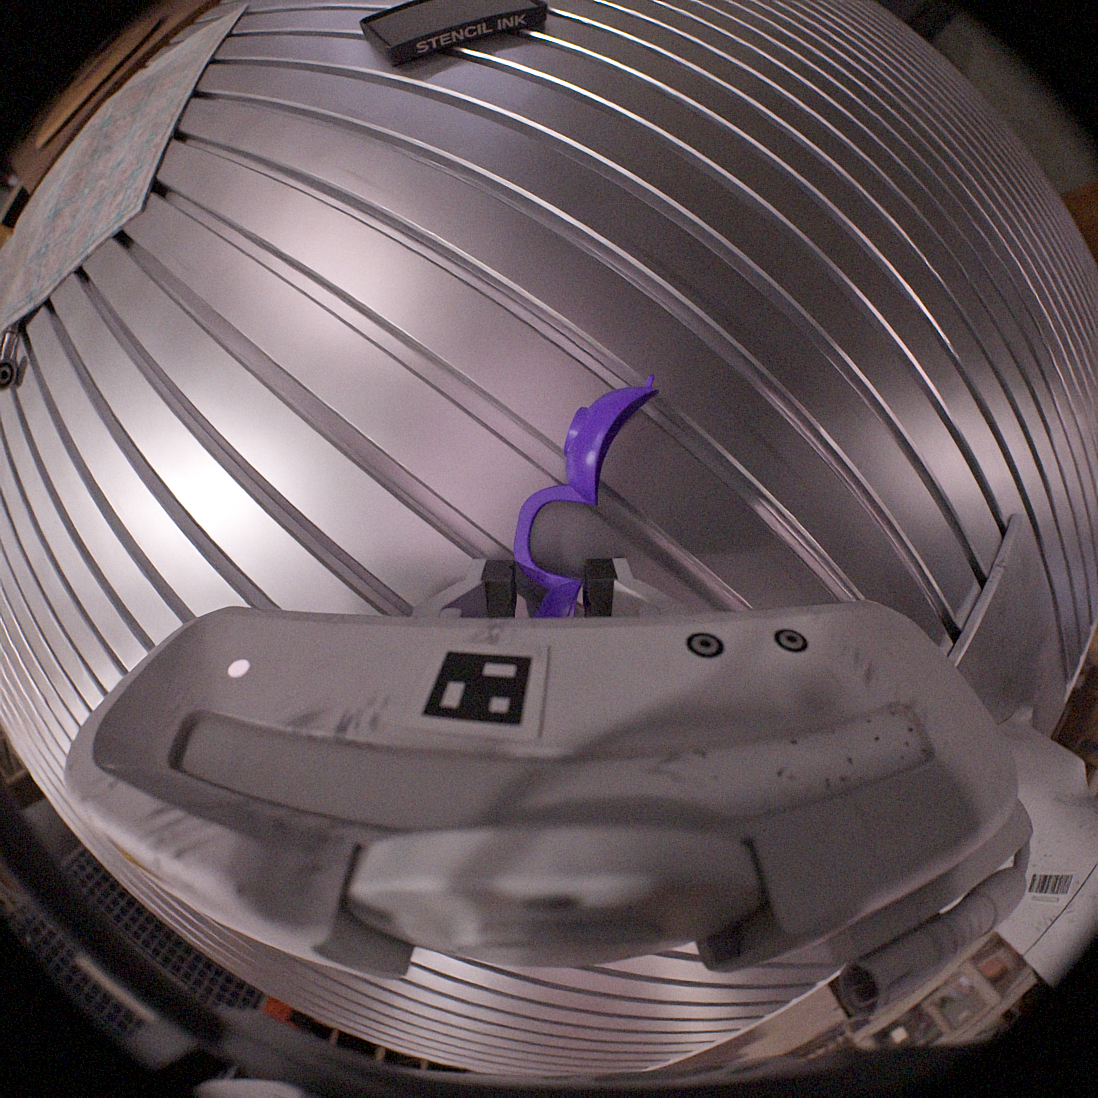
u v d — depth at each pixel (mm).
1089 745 590
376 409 139
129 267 119
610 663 77
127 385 129
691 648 80
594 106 132
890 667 68
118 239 120
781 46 118
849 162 132
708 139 130
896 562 155
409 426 140
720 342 148
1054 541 165
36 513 129
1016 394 151
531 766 58
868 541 153
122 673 145
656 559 151
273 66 112
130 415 131
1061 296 144
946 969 296
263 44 97
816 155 135
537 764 58
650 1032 206
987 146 124
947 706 54
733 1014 208
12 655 136
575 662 77
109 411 138
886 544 154
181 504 139
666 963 182
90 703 145
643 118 128
